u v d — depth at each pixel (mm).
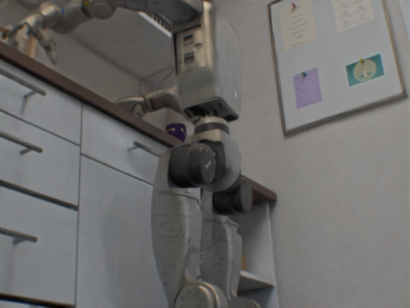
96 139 1445
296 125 2246
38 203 1230
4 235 1134
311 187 2137
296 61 2341
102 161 1441
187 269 1208
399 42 2123
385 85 2089
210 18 1469
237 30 2584
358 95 2137
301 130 2238
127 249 1428
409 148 1976
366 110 2111
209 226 1447
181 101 1446
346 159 2094
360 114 2120
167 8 1440
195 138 1391
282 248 2124
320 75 2256
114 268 1371
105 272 1342
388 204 1956
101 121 1481
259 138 2335
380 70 2119
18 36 1366
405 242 1884
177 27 1492
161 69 2497
